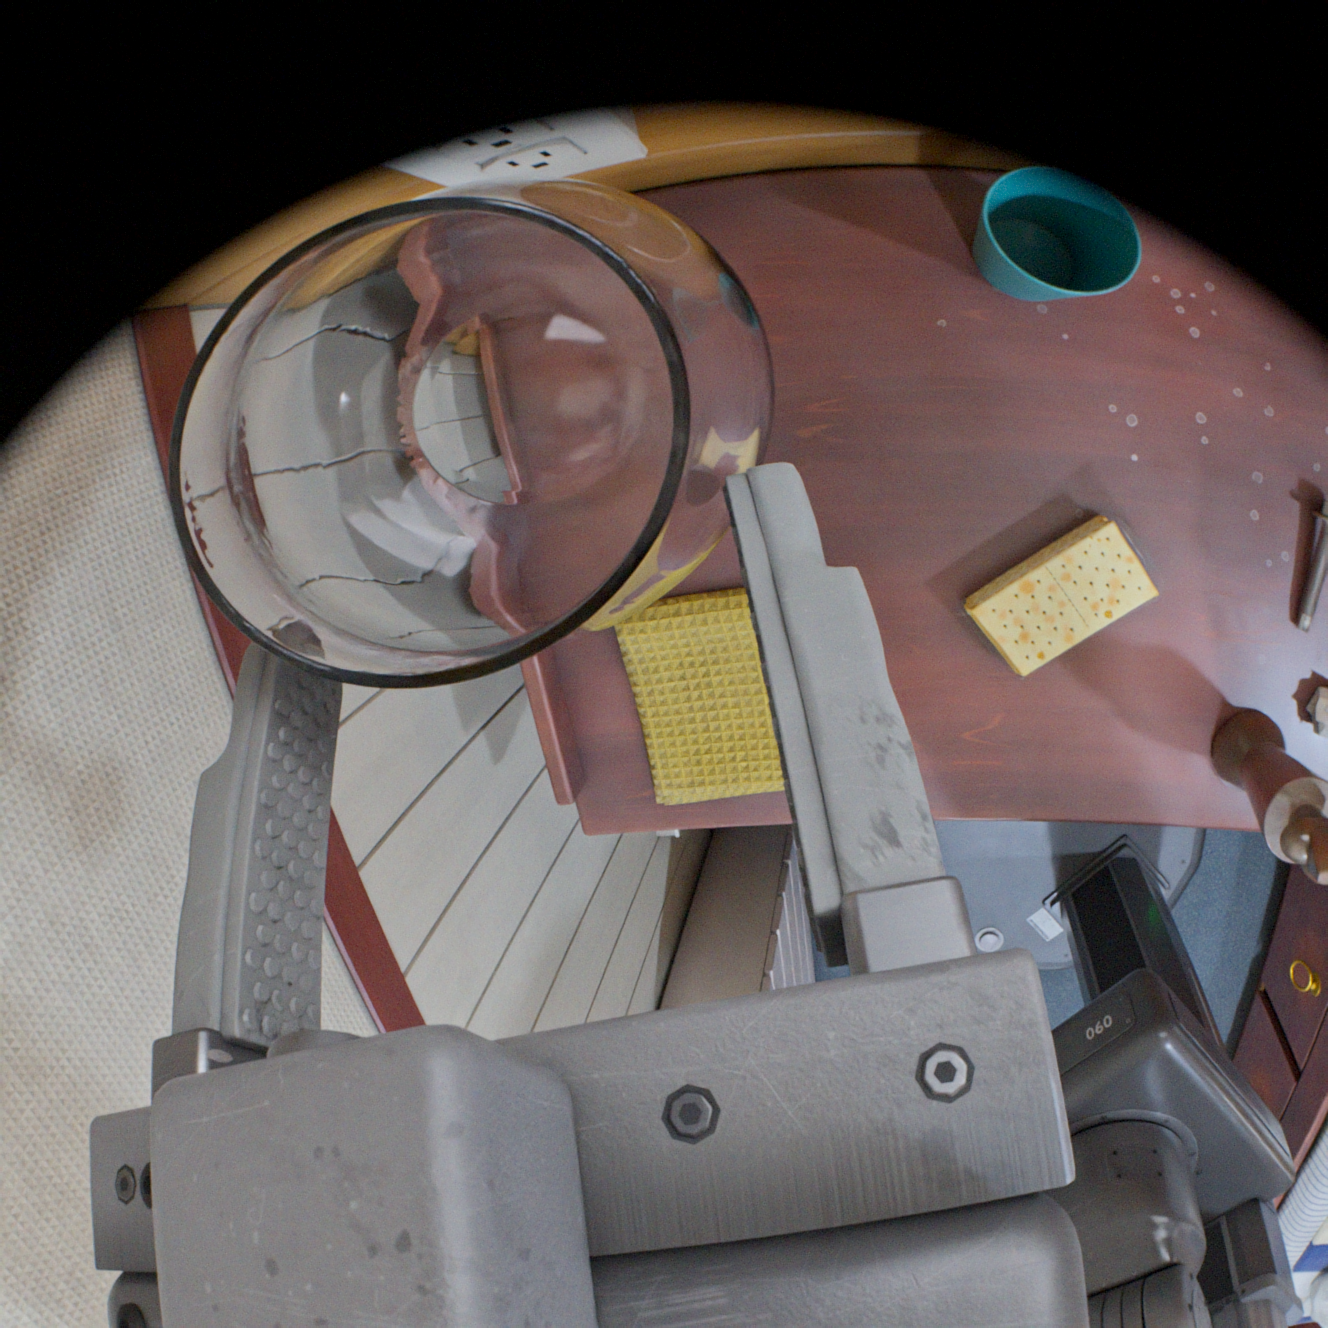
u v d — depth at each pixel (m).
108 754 0.272
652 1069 0.069
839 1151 0.065
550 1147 0.061
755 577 0.094
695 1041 0.069
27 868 0.235
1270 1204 0.702
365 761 0.475
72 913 0.262
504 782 0.672
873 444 0.368
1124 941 1.028
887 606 0.437
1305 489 0.309
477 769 0.624
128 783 0.287
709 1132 0.067
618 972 0.974
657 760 0.525
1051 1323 0.058
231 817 0.103
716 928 1.232
